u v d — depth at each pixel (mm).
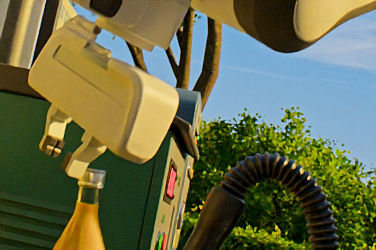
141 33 798
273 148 18721
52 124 865
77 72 850
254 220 17176
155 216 1509
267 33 790
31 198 1548
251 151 19159
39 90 885
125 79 774
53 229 1529
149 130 760
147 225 1507
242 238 8408
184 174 2794
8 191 1557
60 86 858
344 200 17063
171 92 778
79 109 819
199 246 1427
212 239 1428
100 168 1544
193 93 2880
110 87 800
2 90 1604
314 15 782
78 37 868
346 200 17062
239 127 19795
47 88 874
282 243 8200
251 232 8385
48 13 2248
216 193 1447
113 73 793
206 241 1427
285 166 1448
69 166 813
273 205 18491
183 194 2862
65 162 820
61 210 1531
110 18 786
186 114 2826
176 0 805
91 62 815
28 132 1579
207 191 17862
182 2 811
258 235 8296
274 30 785
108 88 802
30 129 1580
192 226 8396
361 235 16377
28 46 3391
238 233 8363
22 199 1548
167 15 804
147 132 759
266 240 8226
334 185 16897
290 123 19325
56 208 1534
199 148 19237
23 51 3331
